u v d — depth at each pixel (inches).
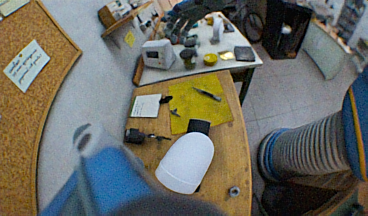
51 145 5.19
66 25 6.81
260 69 54.63
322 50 27.20
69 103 8.57
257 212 21.52
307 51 43.64
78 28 8.90
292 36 42.74
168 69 22.58
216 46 22.17
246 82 23.53
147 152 14.21
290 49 46.41
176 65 22.47
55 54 6.10
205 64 20.12
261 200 24.17
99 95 13.58
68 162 6.56
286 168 17.81
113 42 16.76
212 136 12.91
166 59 20.52
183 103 16.46
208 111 14.67
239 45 20.47
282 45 45.48
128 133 11.80
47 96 5.49
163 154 13.49
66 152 6.78
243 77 22.69
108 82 15.63
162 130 15.31
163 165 7.50
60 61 6.94
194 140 8.70
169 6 46.91
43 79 4.95
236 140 11.70
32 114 3.55
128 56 21.42
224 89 15.60
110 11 11.73
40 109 4.54
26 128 2.64
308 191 8.78
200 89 16.25
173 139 14.19
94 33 12.08
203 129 12.50
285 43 45.25
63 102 7.75
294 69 45.83
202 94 16.25
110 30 12.98
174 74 21.27
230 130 12.55
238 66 17.92
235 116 13.19
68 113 8.27
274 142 28.31
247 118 44.87
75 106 9.40
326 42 20.99
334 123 6.04
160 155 13.52
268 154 28.66
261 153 31.99
